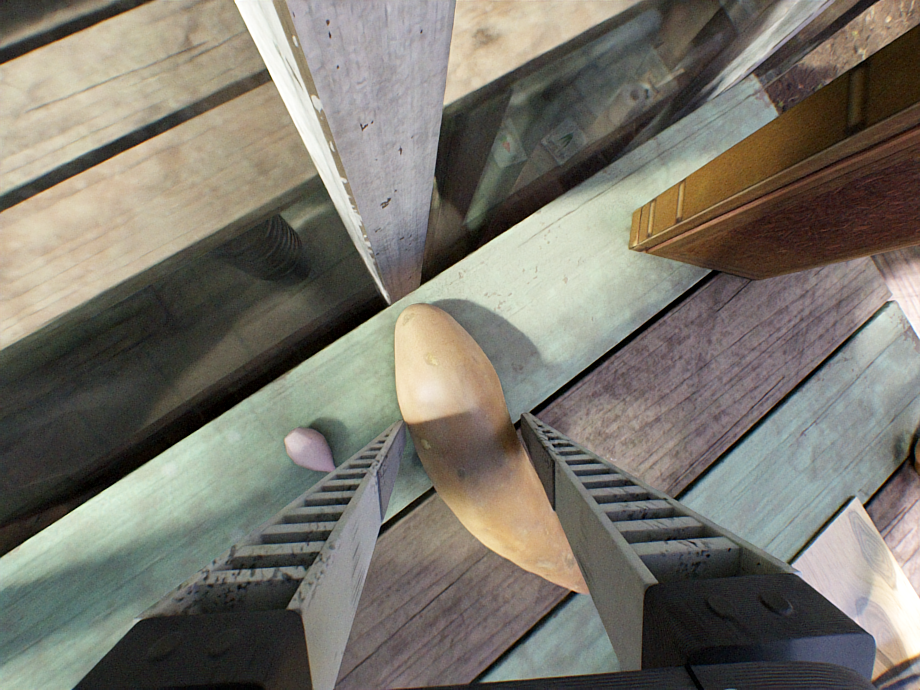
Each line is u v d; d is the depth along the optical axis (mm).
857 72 117
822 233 177
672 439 235
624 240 238
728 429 243
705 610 58
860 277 272
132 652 56
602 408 228
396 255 237
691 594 61
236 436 190
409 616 200
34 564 171
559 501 120
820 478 255
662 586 63
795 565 243
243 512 188
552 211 230
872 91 112
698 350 243
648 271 240
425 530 204
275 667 54
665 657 58
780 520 247
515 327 221
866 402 266
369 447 145
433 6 79
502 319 220
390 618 198
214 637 58
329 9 66
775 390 252
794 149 135
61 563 173
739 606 58
